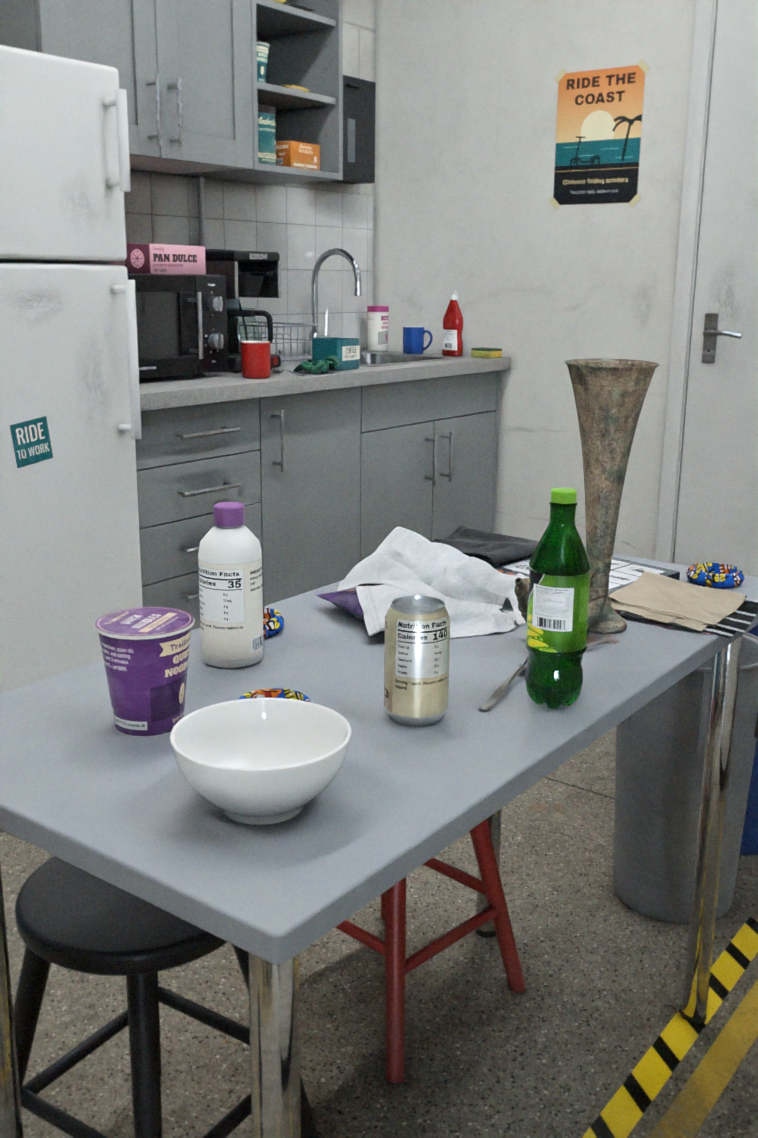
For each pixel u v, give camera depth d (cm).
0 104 209.2
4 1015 113.9
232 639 124.6
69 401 232.6
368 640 136.2
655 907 208.1
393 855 85.6
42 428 228.1
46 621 236.7
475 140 379.1
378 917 208.3
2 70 208.5
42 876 136.7
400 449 347.0
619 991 187.4
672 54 333.8
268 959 75.9
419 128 391.5
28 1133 155.1
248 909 78.0
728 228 334.0
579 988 188.1
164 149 284.7
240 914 77.4
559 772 270.4
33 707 114.0
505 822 245.3
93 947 122.4
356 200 399.4
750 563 349.9
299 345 386.8
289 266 376.4
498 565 167.0
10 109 211.1
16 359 220.7
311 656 130.2
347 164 376.7
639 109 342.9
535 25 358.1
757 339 335.2
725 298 338.6
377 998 184.9
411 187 398.1
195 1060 169.8
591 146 354.6
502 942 184.3
